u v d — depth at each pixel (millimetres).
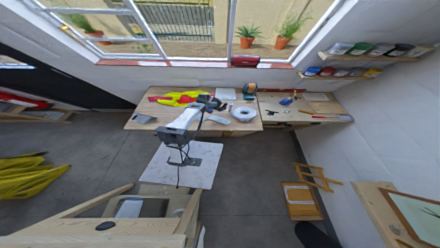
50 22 491
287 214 1072
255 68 691
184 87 911
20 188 994
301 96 946
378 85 706
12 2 405
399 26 449
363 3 376
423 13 403
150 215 912
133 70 731
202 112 437
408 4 378
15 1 411
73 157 1333
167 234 511
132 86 938
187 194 1113
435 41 513
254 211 1079
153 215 912
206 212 1067
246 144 1481
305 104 892
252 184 1212
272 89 920
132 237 484
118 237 484
